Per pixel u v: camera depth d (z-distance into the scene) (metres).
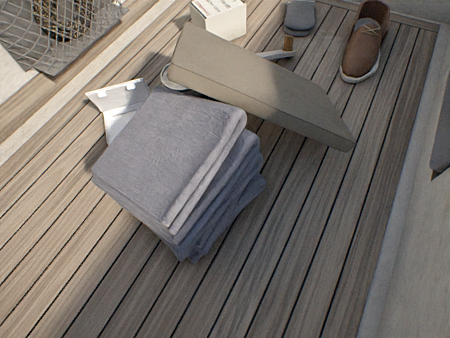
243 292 0.463
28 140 0.630
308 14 0.785
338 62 0.725
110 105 0.628
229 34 0.760
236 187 0.430
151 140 0.437
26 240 0.516
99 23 0.664
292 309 0.449
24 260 0.498
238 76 0.446
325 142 0.478
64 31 0.558
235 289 0.466
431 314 0.327
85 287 0.473
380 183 0.552
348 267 0.477
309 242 0.500
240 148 0.410
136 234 0.516
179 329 0.439
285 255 0.490
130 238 0.514
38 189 0.568
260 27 0.807
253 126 0.630
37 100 0.641
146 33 0.808
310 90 0.578
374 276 0.474
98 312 0.454
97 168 0.440
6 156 0.617
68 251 0.504
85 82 0.724
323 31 0.789
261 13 0.838
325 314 0.443
